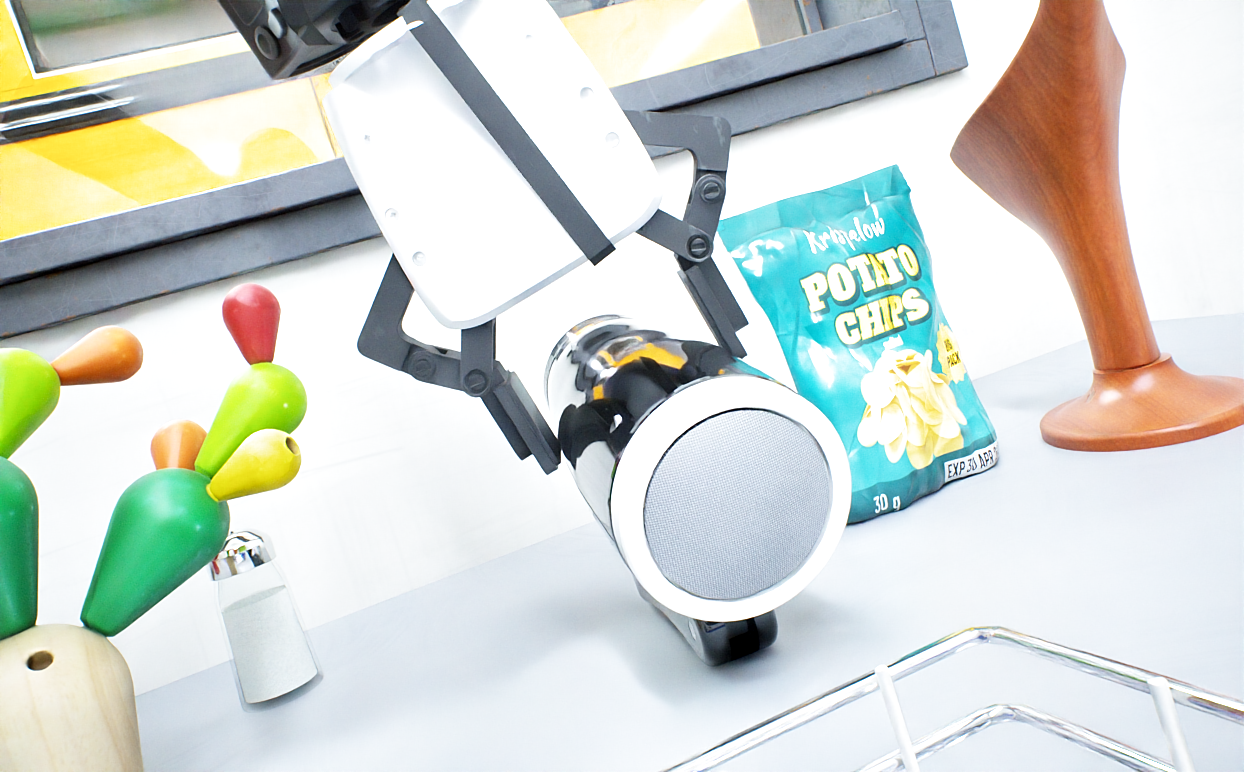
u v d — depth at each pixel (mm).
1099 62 508
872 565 461
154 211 673
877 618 399
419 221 387
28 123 2695
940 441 542
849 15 884
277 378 468
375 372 730
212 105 2829
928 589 413
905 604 405
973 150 582
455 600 641
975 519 481
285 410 466
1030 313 869
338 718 487
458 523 742
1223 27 925
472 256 390
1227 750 255
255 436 436
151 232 672
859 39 808
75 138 2740
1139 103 901
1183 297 908
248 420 459
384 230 390
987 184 595
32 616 409
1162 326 806
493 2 374
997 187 587
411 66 374
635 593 532
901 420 525
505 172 383
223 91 2831
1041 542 427
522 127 376
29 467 673
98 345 472
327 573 718
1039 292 872
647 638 459
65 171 2732
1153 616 334
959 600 393
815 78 810
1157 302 901
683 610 345
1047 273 874
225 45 2842
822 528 355
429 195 384
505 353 754
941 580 418
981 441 555
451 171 382
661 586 341
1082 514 445
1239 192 925
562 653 475
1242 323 729
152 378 693
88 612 420
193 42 2823
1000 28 868
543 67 379
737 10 3232
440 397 741
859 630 393
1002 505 489
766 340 807
